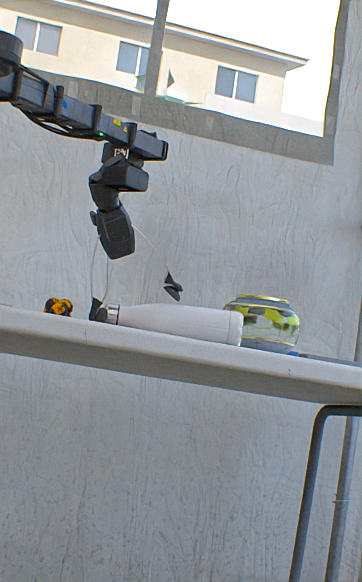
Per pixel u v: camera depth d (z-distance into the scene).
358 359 3.772
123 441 3.566
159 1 3.665
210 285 3.695
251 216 3.748
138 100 3.627
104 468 3.539
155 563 3.593
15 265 3.470
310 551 3.768
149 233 3.638
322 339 3.798
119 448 3.560
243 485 3.677
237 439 3.684
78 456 3.526
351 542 3.819
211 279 3.696
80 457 3.528
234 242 3.727
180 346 2.807
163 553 3.608
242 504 3.673
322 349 3.796
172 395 3.634
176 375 3.245
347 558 3.816
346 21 3.883
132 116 3.609
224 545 3.658
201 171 3.703
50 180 3.519
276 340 3.151
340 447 3.828
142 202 3.634
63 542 3.492
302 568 3.751
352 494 3.830
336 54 3.861
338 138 3.850
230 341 2.950
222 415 3.681
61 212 3.526
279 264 3.771
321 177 3.816
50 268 3.512
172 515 3.623
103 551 3.524
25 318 2.687
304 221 3.805
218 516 3.657
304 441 3.766
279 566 3.706
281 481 3.722
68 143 3.549
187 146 3.683
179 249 3.664
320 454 3.795
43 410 3.496
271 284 3.754
